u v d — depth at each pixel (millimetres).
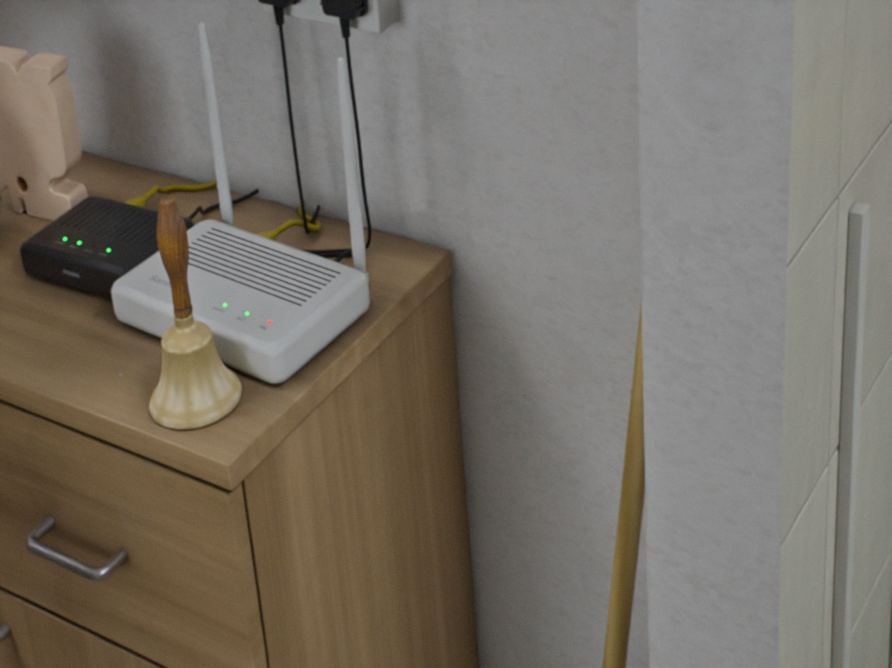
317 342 1339
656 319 1155
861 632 1434
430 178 1474
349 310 1370
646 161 1107
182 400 1280
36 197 1614
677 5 1045
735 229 1085
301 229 1548
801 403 1156
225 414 1288
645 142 1101
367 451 1419
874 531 1415
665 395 1177
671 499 1213
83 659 1479
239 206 1603
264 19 1522
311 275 1391
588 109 1338
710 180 1082
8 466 1426
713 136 1067
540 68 1352
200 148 1648
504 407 1532
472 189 1449
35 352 1404
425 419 1503
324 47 1490
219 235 1468
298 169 1496
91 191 1665
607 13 1291
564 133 1363
